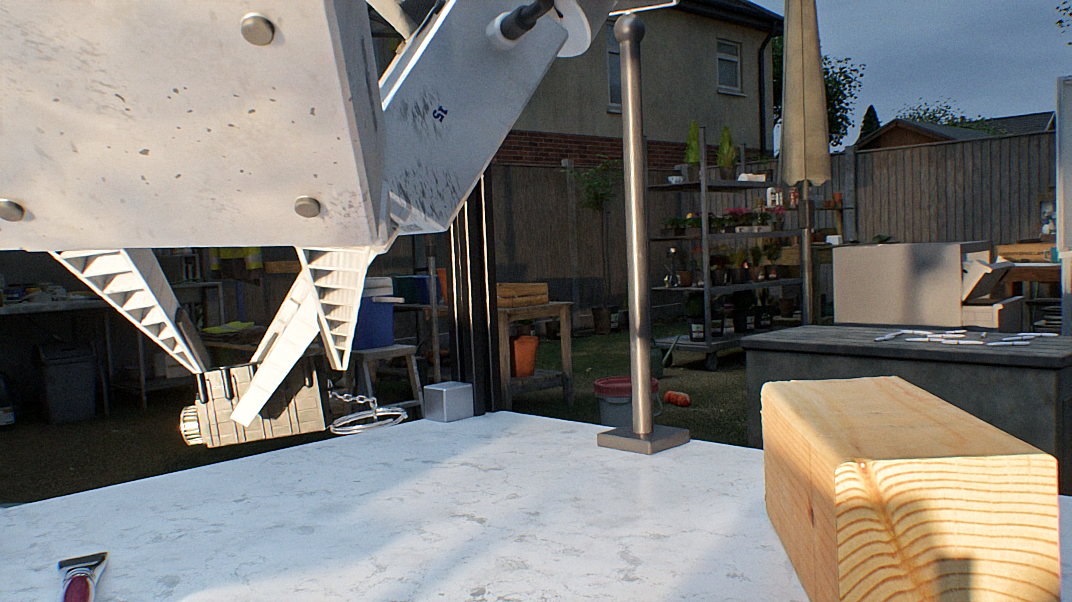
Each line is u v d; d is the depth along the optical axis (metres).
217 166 0.198
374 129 0.221
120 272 0.265
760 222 6.921
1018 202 8.257
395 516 0.611
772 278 7.087
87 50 0.170
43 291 5.771
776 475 0.521
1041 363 2.812
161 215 0.211
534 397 5.587
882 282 4.438
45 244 0.218
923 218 8.901
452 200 0.305
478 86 0.306
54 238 0.217
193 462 4.221
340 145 0.194
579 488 0.661
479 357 0.955
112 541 0.583
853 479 0.365
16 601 0.486
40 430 5.219
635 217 0.770
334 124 0.189
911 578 0.366
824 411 0.466
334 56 0.174
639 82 0.765
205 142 0.192
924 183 8.865
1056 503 0.357
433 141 0.302
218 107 0.184
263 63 0.175
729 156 6.558
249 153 0.195
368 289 4.291
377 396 5.845
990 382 2.941
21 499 3.698
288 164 0.199
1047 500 0.357
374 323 4.323
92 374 5.520
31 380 5.921
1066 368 2.845
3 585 0.511
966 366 2.993
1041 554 0.359
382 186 0.244
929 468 0.361
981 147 8.458
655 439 0.758
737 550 0.518
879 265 4.441
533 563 0.511
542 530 0.568
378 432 0.894
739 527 0.558
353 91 0.188
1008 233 8.341
